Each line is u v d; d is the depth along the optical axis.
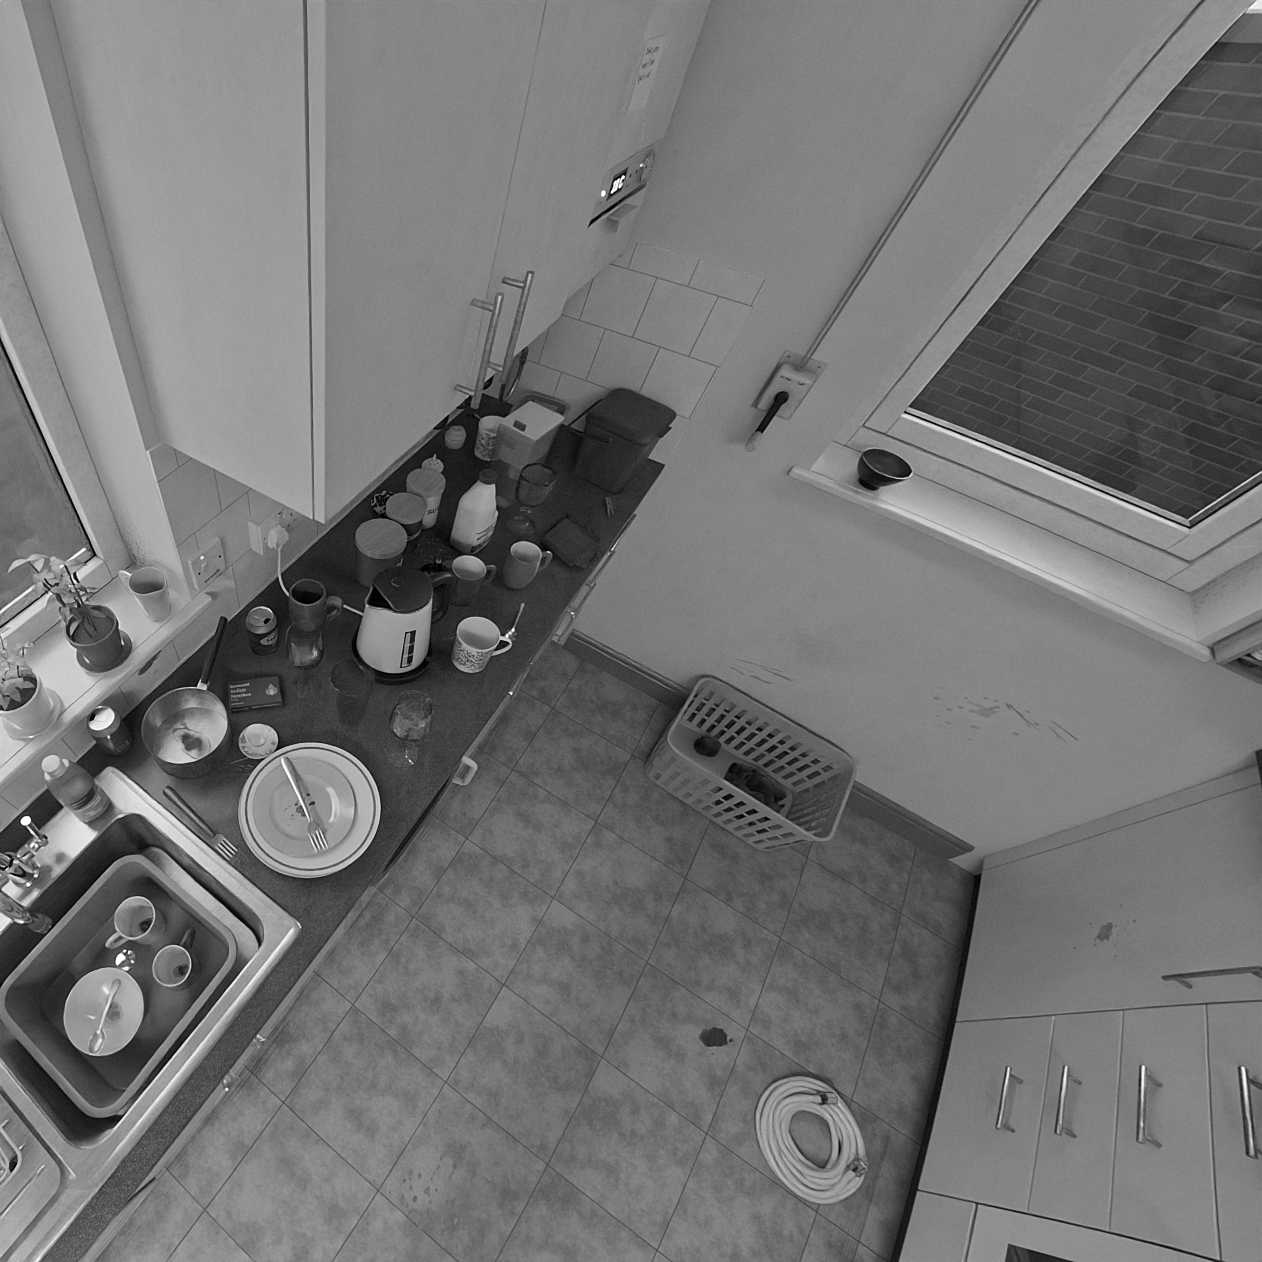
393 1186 1.440
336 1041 1.636
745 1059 1.556
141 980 1.083
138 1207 1.427
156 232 0.607
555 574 1.395
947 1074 1.402
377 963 1.749
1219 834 1.105
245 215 0.524
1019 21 0.747
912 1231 1.220
